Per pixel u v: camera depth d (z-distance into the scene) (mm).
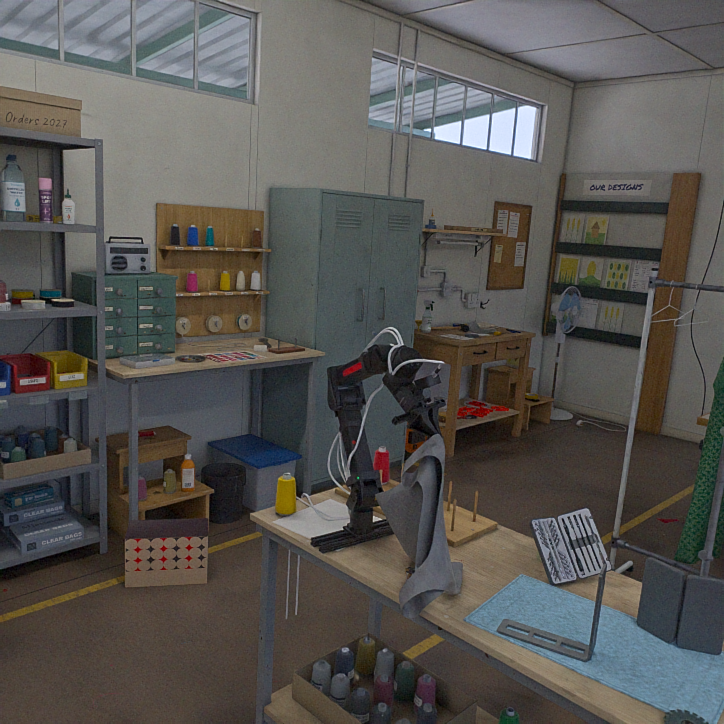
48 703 2298
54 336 3426
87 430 3566
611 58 5379
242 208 4058
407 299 4532
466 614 1511
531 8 4321
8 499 3238
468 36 5030
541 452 5316
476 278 5813
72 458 3140
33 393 2979
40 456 3122
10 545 3133
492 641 1417
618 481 4783
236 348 3857
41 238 3297
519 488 4529
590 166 6278
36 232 3276
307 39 4160
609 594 1636
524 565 1753
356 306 4212
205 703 2346
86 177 3392
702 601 1398
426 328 5142
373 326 4351
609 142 6133
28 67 3121
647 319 3078
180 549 3051
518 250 6155
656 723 1206
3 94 2717
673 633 1431
